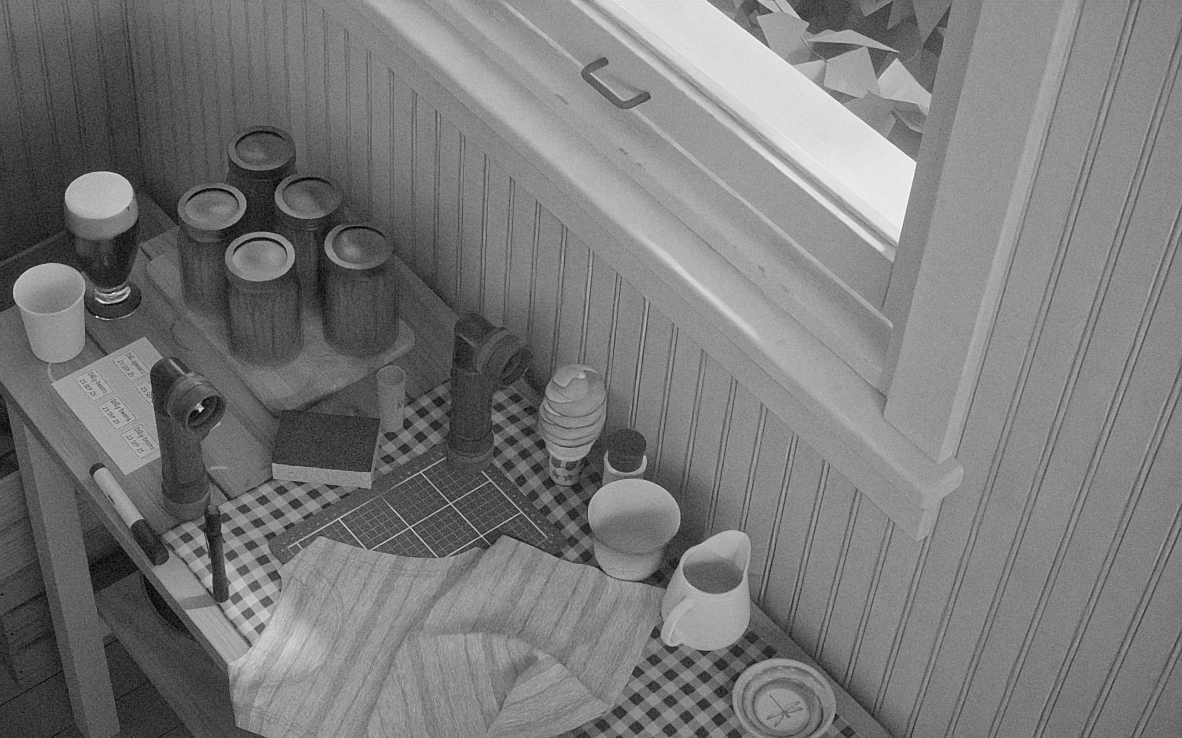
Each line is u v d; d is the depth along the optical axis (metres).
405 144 2.269
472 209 2.211
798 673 1.968
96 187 2.162
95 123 2.825
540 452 2.160
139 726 2.768
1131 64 1.378
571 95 1.981
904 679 1.932
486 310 2.285
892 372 1.745
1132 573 1.602
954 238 1.576
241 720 1.938
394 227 2.379
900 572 1.862
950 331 1.628
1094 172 1.451
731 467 2.017
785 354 1.797
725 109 1.879
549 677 1.932
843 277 1.823
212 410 1.958
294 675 1.953
